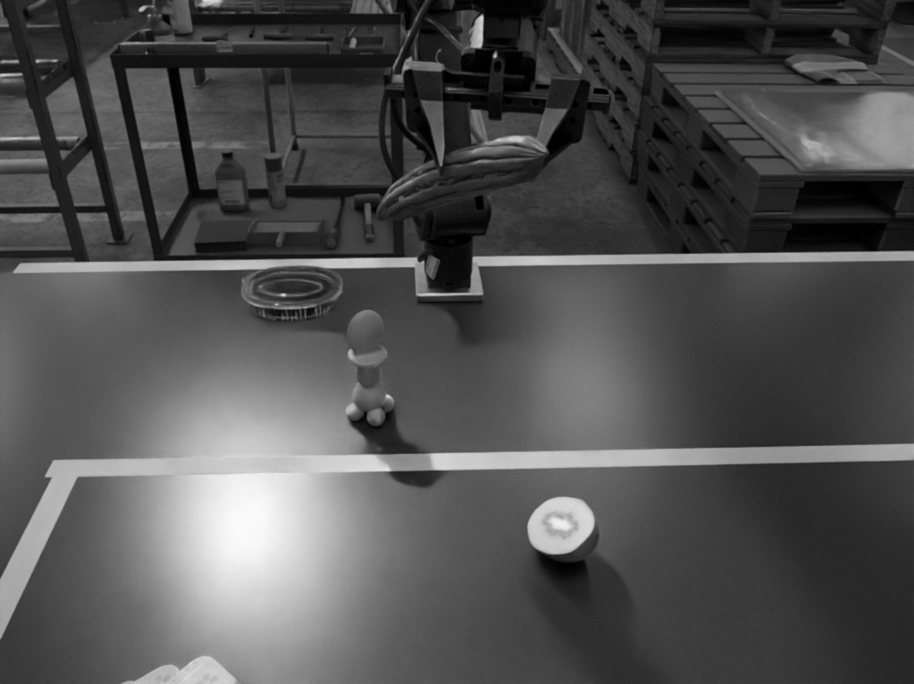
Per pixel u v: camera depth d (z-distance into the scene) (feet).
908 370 2.831
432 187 1.944
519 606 1.970
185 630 1.901
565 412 2.612
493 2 1.859
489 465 2.395
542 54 18.347
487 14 1.912
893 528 2.198
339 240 9.149
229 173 9.490
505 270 3.419
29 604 1.957
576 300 3.214
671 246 10.162
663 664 1.838
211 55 7.392
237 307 3.141
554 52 17.768
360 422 2.558
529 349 2.917
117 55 7.355
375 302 3.184
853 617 1.951
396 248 8.625
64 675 1.797
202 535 2.152
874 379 2.784
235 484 2.316
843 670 1.828
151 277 3.336
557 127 1.853
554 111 1.859
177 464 2.383
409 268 3.424
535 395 2.687
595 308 3.164
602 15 13.410
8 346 2.897
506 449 2.457
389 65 7.513
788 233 8.482
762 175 7.419
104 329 2.998
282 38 8.375
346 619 1.933
